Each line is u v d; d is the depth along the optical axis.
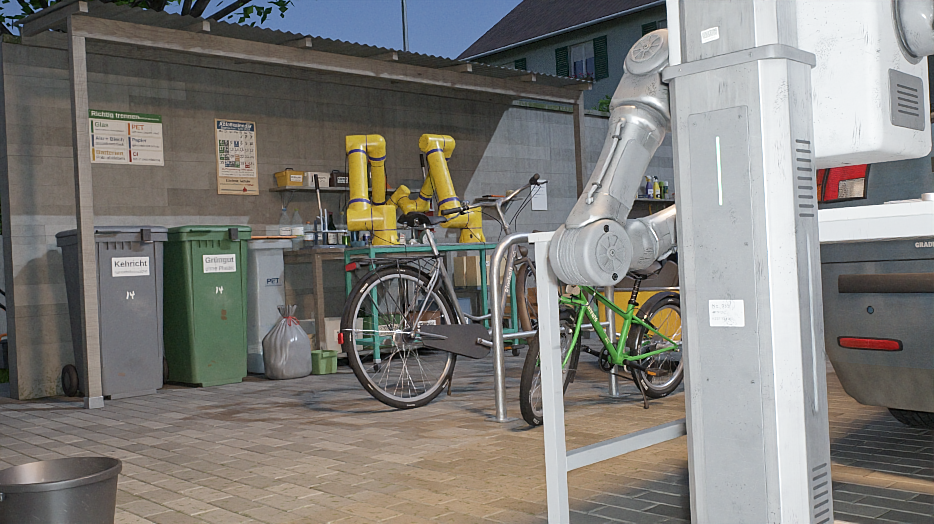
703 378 1.123
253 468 3.216
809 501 1.058
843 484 2.605
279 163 6.857
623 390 4.691
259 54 5.763
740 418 1.089
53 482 1.940
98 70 5.947
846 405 3.903
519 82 7.406
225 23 5.487
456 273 7.838
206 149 6.453
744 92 1.074
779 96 1.059
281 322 5.999
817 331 1.090
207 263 5.729
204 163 6.437
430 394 4.495
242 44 5.683
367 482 2.914
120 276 5.349
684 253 1.139
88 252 4.986
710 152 1.106
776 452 1.059
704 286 1.118
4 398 5.650
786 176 1.059
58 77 5.772
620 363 4.071
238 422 4.256
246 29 5.634
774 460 1.062
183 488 2.956
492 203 5.159
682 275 1.151
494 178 8.426
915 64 1.173
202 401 5.052
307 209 7.013
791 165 1.059
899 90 1.126
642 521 2.331
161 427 4.228
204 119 6.450
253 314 6.660
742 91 1.075
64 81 5.797
